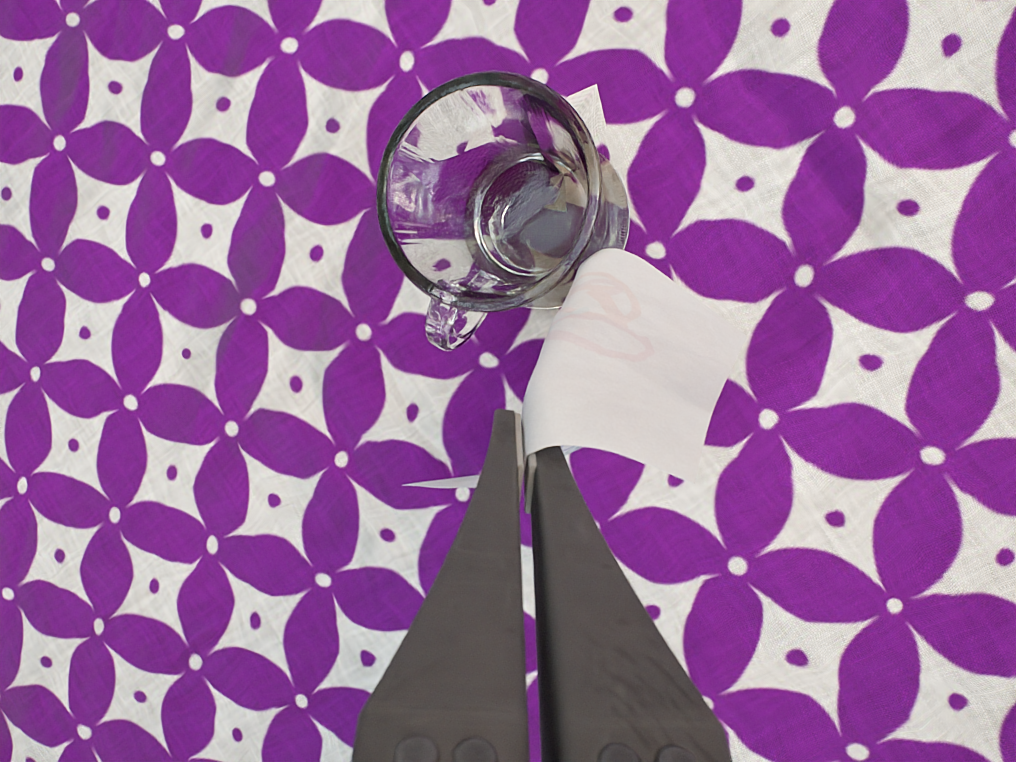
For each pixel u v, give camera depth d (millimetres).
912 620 252
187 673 329
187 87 310
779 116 253
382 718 87
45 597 347
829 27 247
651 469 271
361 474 301
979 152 238
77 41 323
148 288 322
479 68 278
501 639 98
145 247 321
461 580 107
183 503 324
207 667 326
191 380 319
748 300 259
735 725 269
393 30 286
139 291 323
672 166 262
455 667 94
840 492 255
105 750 343
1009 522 243
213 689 326
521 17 272
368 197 293
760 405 260
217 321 314
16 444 345
